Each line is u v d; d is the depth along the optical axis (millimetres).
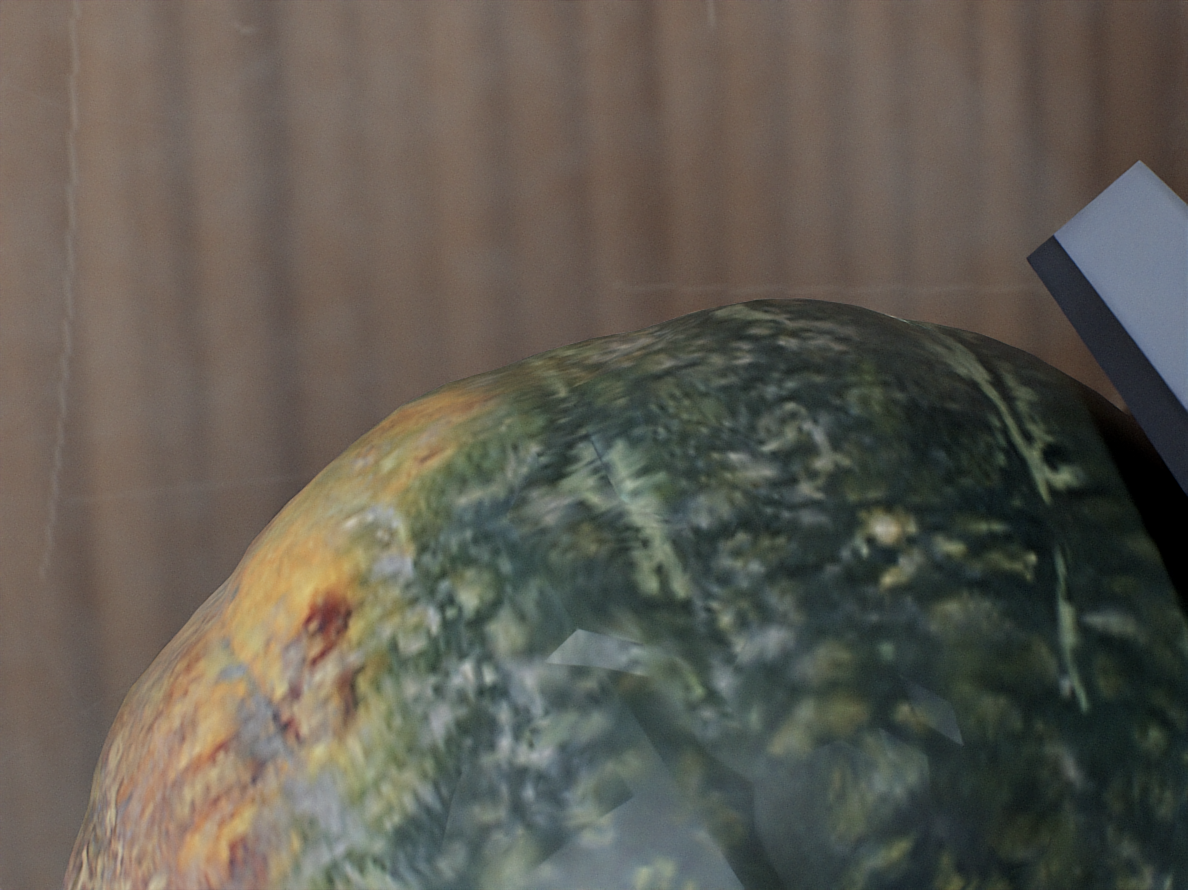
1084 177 125
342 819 80
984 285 125
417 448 91
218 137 114
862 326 93
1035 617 81
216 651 91
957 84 123
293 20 114
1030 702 79
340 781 81
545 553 82
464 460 88
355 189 117
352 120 116
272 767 84
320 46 115
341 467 94
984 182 124
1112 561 84
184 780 86
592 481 85
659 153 120
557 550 83
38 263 114
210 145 114
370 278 118
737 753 78
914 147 123
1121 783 80
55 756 119
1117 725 80
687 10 118
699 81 119
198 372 117
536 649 81
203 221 115
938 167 123
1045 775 78
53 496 116
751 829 76
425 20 116
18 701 118
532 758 79
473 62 117
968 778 77
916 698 78
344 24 115
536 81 117
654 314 122
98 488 117
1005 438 88
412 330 119
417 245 118
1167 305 75
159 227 115
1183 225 79
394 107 116
